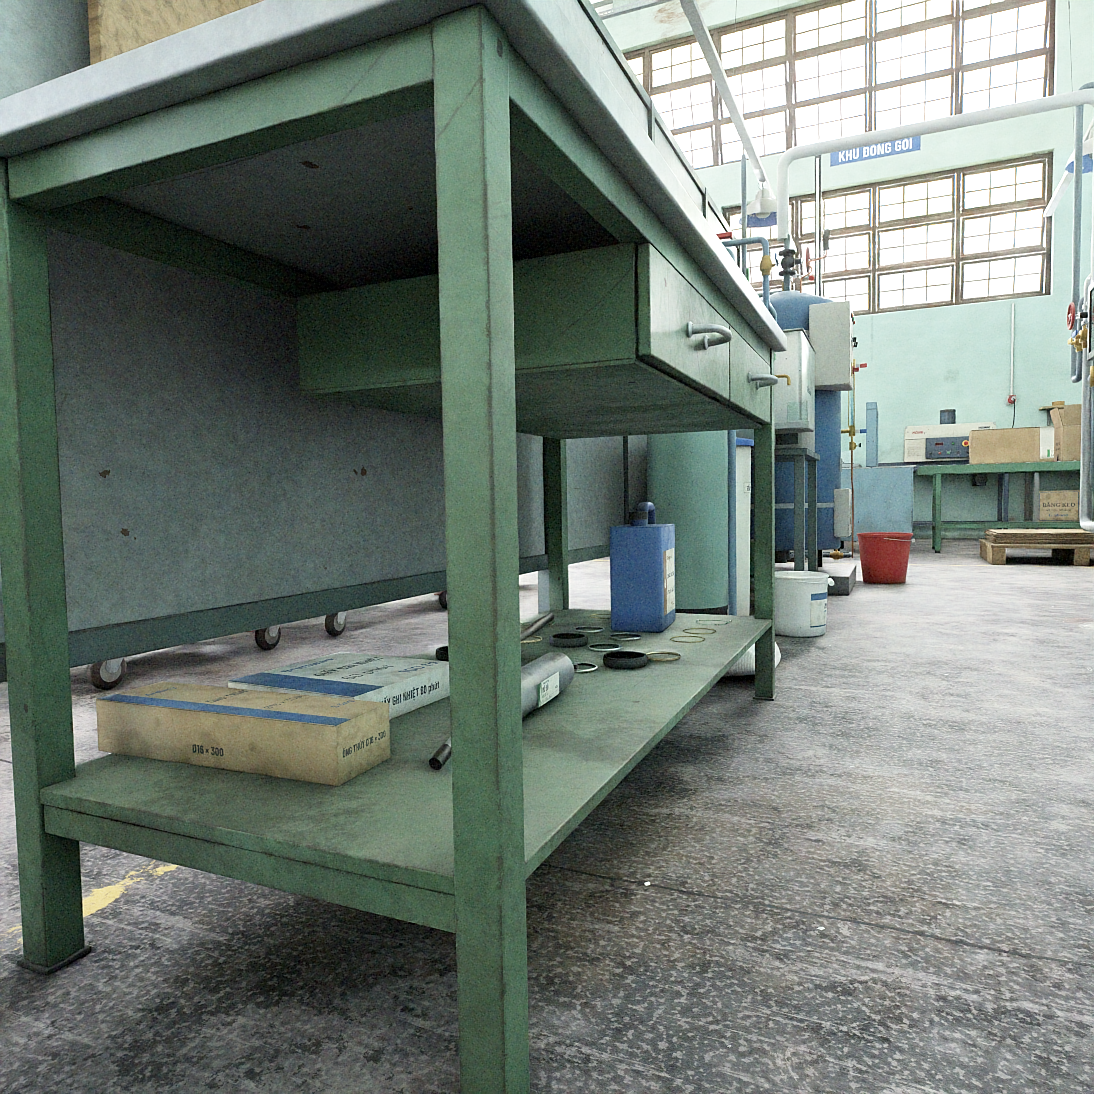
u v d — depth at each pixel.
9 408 0.738
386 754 0.824
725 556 2.445
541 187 0.817
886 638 2.490
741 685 1.896
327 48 0.562
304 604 1.209
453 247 0.531
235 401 1.094
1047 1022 0.667
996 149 7.884
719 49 9.033
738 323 1.366
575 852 1.008
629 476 2.712
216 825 0.662
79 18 0.883
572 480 2.235
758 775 1.276
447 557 0.547
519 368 0.940
